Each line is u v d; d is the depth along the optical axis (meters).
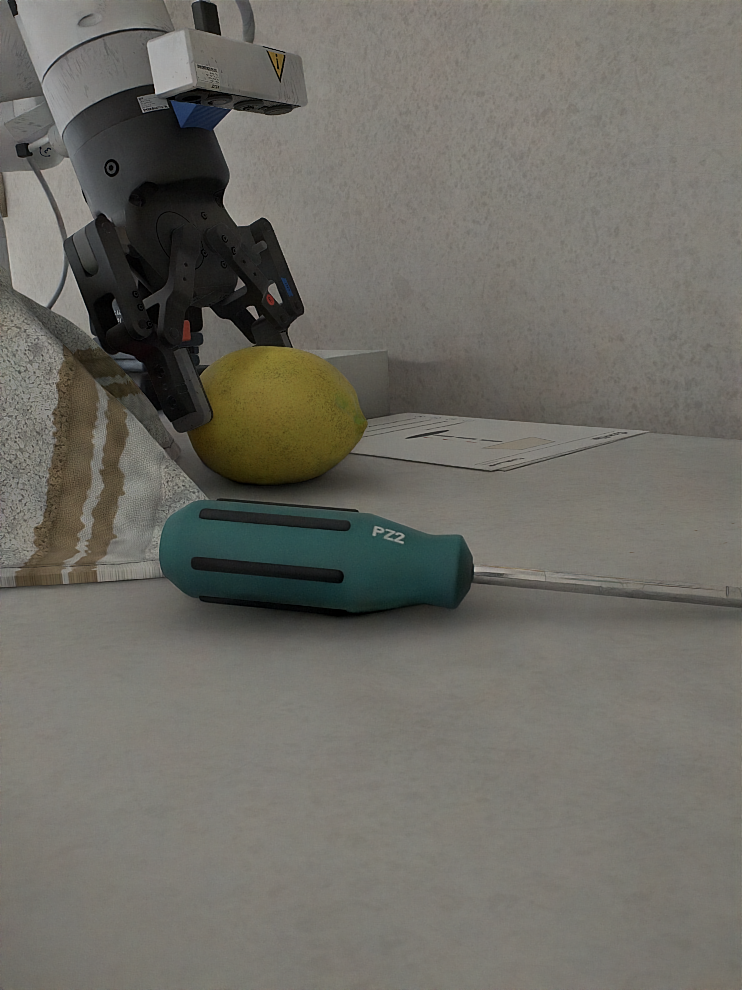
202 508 0.302
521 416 0.735
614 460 0.532
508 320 0.728
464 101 0.721
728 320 0.607
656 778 0.197
